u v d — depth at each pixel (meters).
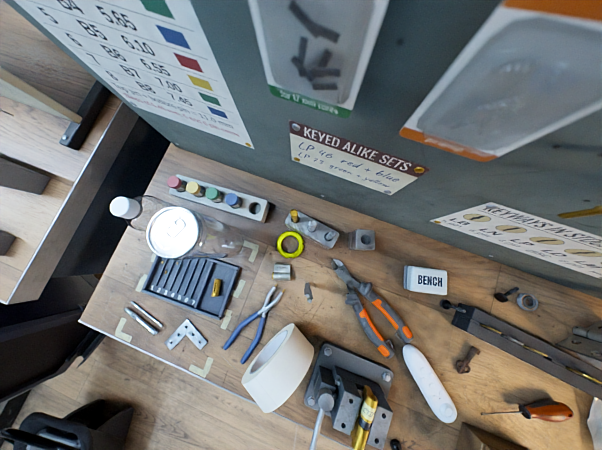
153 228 0.225
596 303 0.358
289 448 1.075
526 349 0.317
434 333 0.358
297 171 0.312
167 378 1.150
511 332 0.322
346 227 0.394
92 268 0.487
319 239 0.347
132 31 0.159
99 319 0.381
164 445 1.096
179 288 0.379
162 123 0.330
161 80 0.210
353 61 0.094
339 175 0.268
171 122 0.311
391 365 0.352
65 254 0.421
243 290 0.381
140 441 1.103
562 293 0.362
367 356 0.355
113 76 0.239
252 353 0.363
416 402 0.342
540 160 0.136
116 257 0.399
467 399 0.340
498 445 0.305
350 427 0.274
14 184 0.346
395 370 0.350
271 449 1.077
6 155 0.399
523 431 0.330
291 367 0.263
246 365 0.360
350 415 0.276
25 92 0.307
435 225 0.314
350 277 0.366
